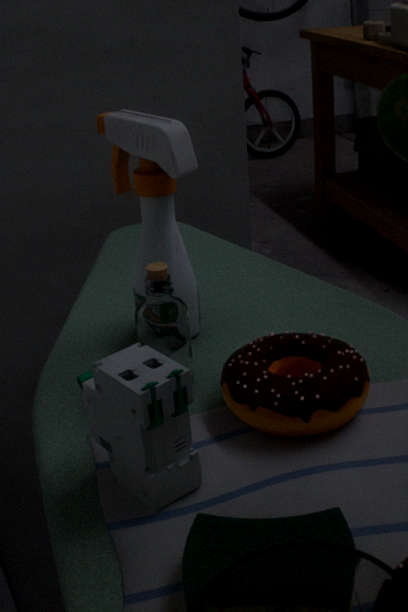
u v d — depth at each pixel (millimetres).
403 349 604
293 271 758
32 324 1009
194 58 931
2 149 907
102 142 941
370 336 627
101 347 644
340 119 4779
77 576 402
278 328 652
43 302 1001
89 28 879
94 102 918
